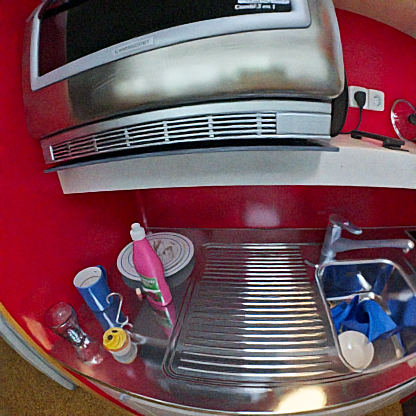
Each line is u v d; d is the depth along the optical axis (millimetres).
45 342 326
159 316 448
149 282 442
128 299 499
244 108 234
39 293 343
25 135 308
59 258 417
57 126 260
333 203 673
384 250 556
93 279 495
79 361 322
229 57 192
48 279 376
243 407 248
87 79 222
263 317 432
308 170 324
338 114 315
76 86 228
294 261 593
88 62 207
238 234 751
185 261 600
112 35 199
